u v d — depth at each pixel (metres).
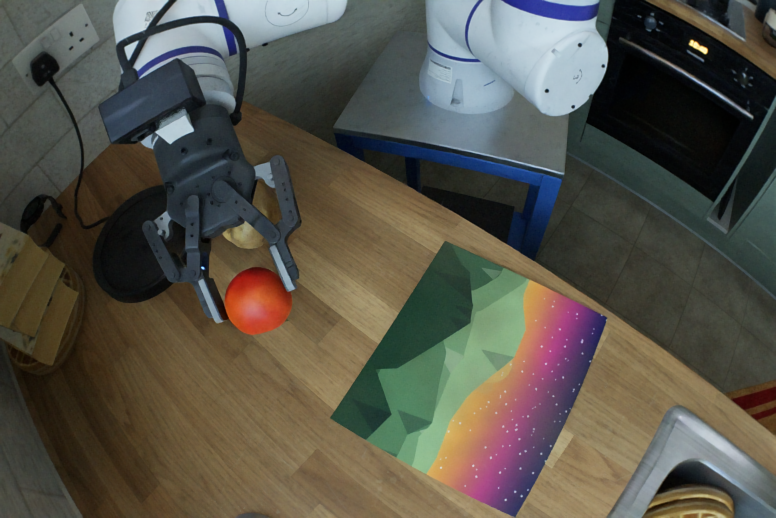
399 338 0.435
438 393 0.403
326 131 1.200
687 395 0.361
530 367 0.404
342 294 0.470
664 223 1.502
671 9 0.843
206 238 0.353
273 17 0.343
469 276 0.462
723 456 0.313
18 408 0.407
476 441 0.374
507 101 0.790
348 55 1.080
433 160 0.795
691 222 1.438
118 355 0.457
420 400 0.401
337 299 0.468
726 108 0.925
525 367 0.405
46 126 0.540
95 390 0.435
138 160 0.637
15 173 0.526
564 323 0.422
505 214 1.295
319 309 0.464
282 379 0.428
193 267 0.328
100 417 0.417
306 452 0.387
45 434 0.405
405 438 0.384
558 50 0.475
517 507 0.336
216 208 0.331
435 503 0.351
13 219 0.561
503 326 0.429
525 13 0.464
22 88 0.458
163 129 0.285
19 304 0.364
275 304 0.333
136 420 0.414
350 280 0.478
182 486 0.374
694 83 0.965
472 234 0.491
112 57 0.578
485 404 0.392
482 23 0.559
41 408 0.425
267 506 0.361
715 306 1.291
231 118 0.372
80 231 0.574
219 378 0.434
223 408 0.416
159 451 0.394
